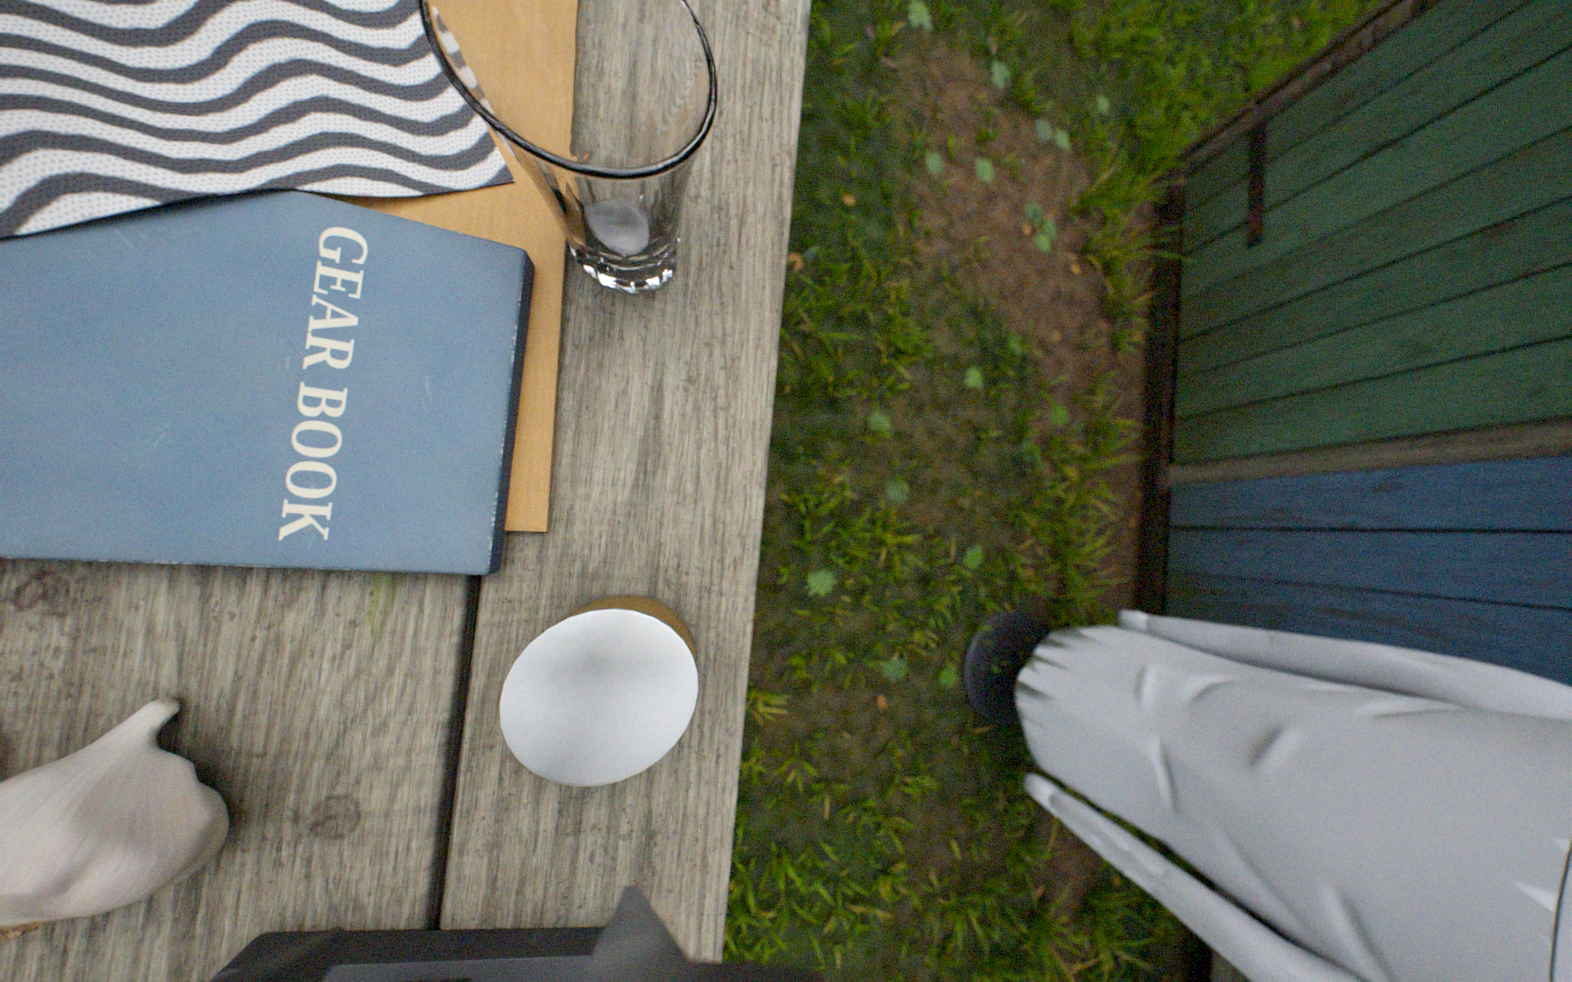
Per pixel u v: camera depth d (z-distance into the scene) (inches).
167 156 6.02
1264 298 43.79
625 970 2.76
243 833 6.73
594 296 8.53
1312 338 40.10
